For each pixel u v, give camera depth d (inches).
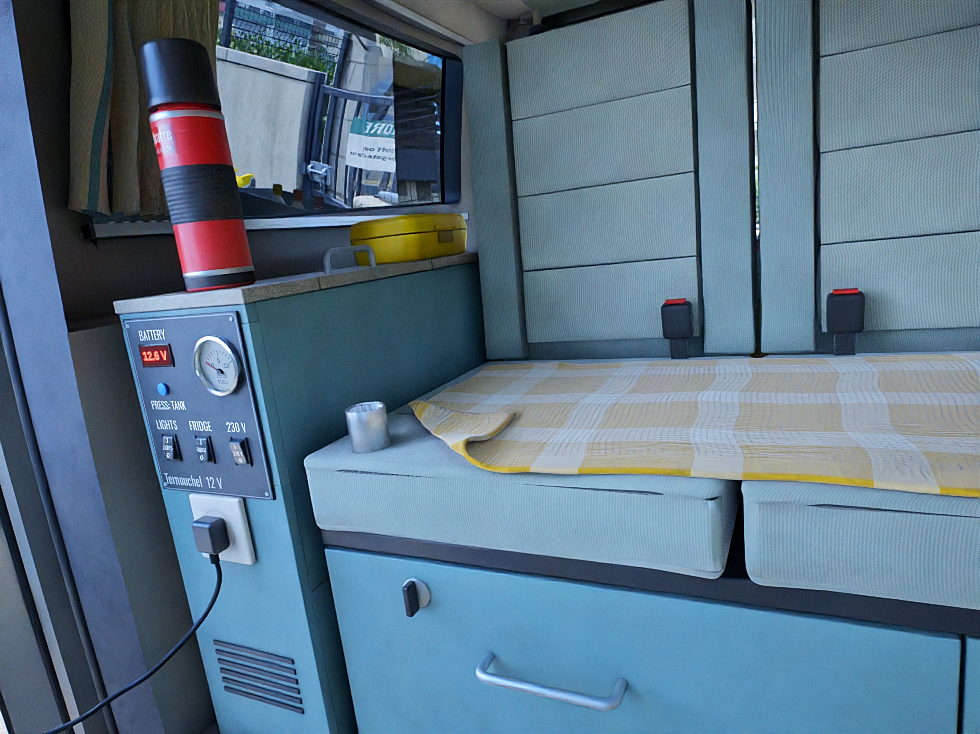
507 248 41.39
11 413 31.91
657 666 22.37
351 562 27.71
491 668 25.71
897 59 31.38
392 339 34.86
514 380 35.84
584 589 22.90
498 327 42.58
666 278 37.87
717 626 21.02
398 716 28.80
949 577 17.15
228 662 31.68
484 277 42.46
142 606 31.46
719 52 34.21
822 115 33.02
